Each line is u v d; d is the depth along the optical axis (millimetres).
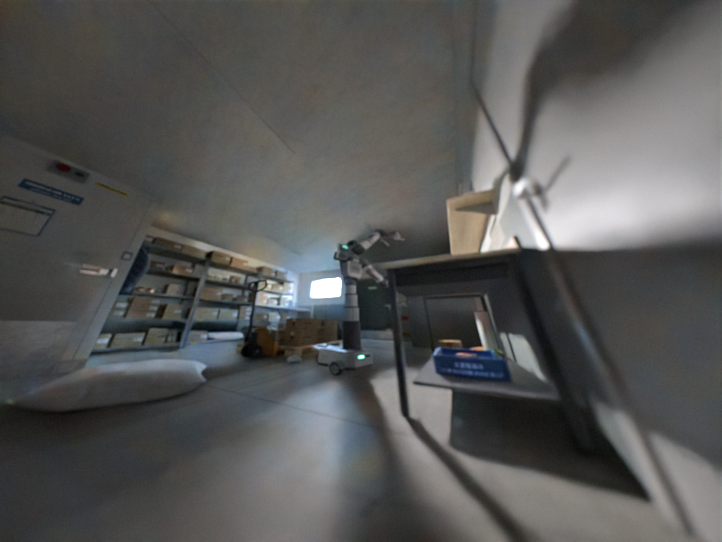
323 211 3053
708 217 263
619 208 384
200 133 1808
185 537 375
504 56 671
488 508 437
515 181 769
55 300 1548
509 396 742
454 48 1208
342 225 3484
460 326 3159
